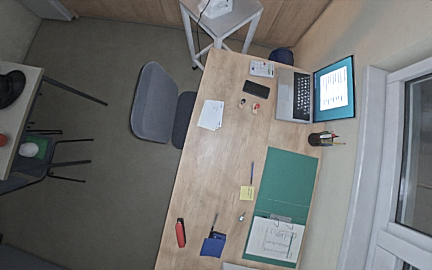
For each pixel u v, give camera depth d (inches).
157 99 27.89
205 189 29.89
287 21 47.12
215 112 31.46
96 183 58.92
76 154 60.46
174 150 59.93
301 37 51.84
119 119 61.81
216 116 31.37
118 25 67.31
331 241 22.85
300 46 51.74
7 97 31.11
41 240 56.44
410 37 17.23
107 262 55.16
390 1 20.54
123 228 56.70
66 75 64.88
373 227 19.33
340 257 19.88
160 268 28.17
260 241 28.04
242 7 31.02
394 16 19.68
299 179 29.62
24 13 61.64
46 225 57.16
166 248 28.64
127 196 58.15
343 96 24.37
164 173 58.98
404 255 14.72
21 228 57.12
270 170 29.97
